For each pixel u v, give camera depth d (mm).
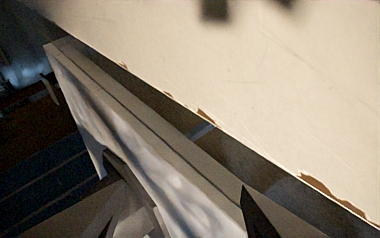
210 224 364
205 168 362
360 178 179
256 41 189
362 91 152
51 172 2549
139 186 525
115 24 332
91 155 785
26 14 5039
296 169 219
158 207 516
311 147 197
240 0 183
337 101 165
